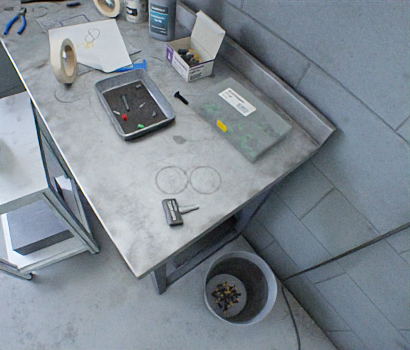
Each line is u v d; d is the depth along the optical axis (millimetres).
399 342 814
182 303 1234
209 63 704
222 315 1221
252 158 619
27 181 699
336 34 519
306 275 1102
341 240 824
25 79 669
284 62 667
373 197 648
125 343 1119
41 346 1066
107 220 510
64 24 799
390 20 427
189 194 557
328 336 1205
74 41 757
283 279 1298
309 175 806
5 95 1444
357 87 543
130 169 570
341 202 749
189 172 582
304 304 1246
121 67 708
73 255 1280
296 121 689
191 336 1166
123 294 1222
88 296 1197
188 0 826
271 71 692
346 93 572
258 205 984
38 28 786
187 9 807
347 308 969
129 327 1155
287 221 1025
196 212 539
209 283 1289
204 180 576
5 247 1250
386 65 471
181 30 843
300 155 640
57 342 1083
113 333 1133
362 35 478
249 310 1145
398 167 553
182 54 746
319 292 1082
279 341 1190
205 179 578
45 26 786
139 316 1183
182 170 582
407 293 693
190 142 621
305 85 653
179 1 829
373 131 563
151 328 1164
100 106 646
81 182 542
